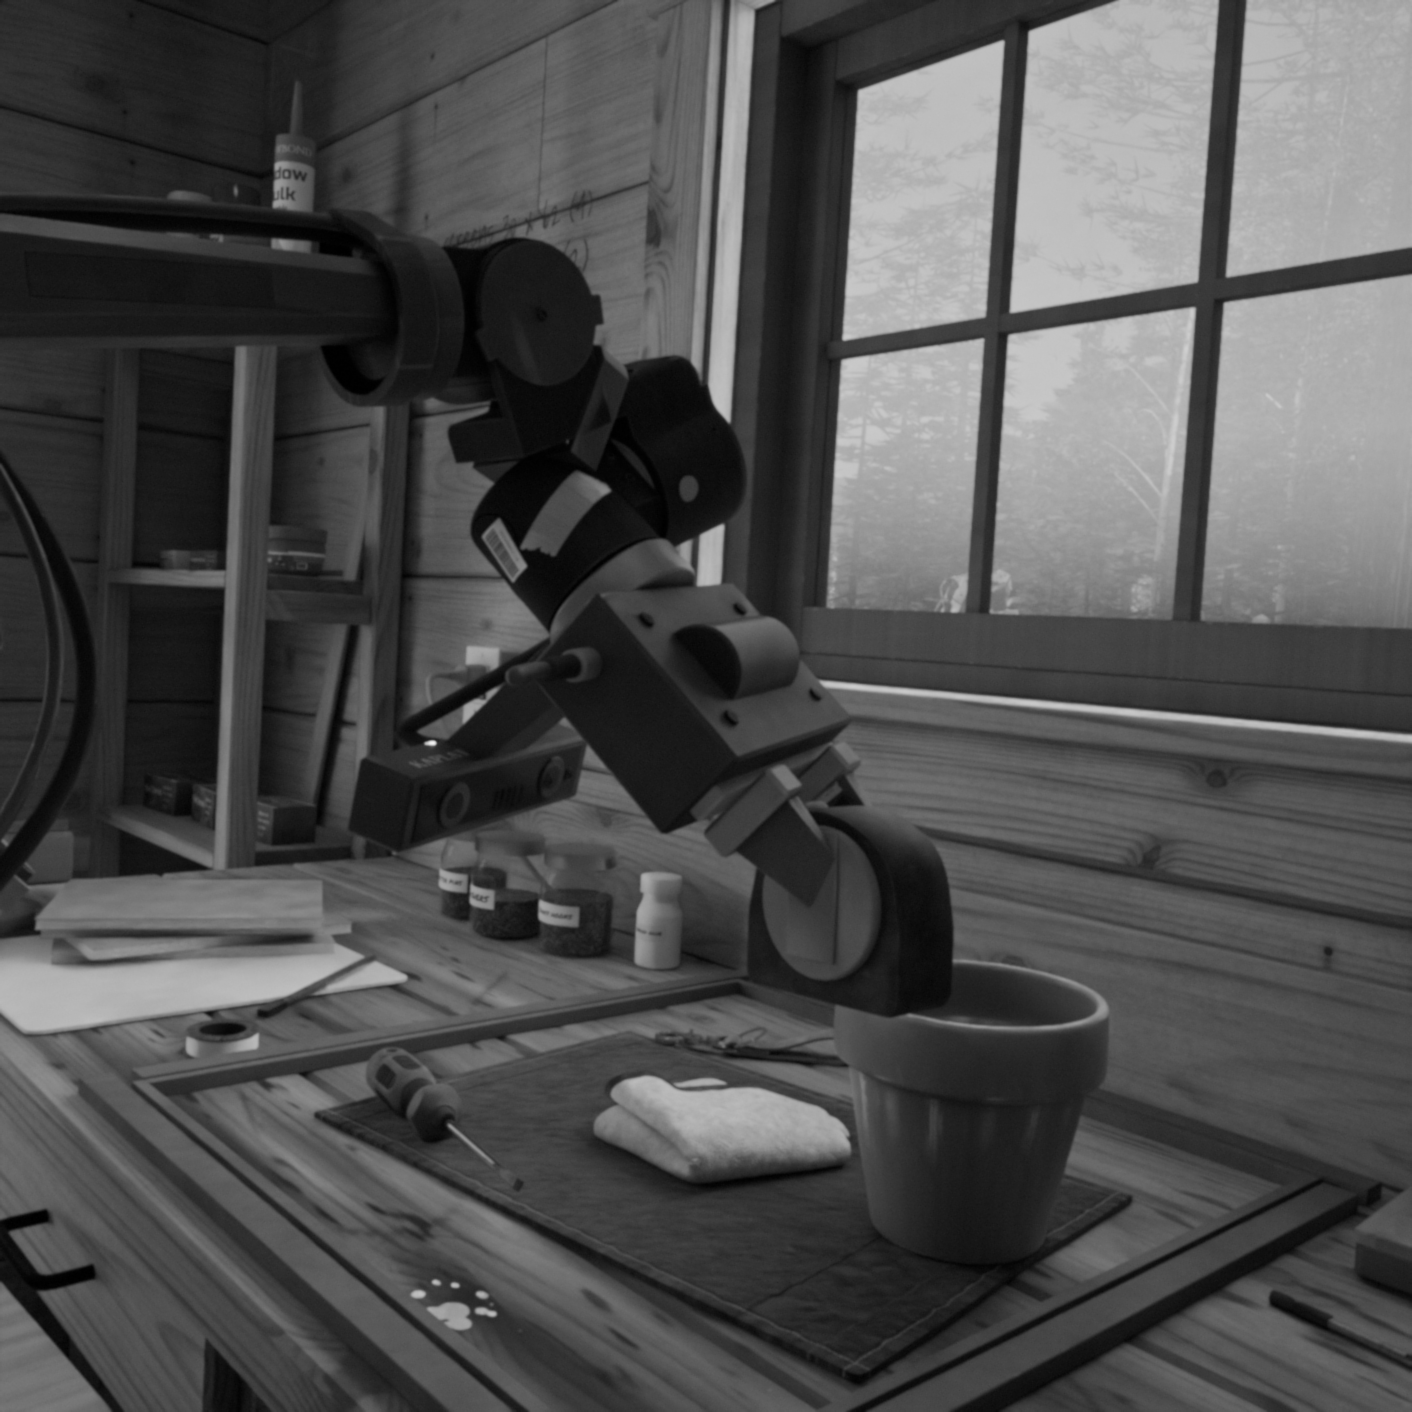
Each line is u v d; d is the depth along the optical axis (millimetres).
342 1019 1038
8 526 1965
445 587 1726
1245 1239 710
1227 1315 650
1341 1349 624
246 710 1663
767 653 492
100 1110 816
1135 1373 593
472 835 1386
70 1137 795
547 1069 936
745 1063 988
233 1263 644
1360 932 873
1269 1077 875
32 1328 648
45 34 1949
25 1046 933
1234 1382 591
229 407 2128
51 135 1964
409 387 464
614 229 1472
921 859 465
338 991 1107
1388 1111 820
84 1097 839
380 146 1870
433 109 1764
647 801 460
